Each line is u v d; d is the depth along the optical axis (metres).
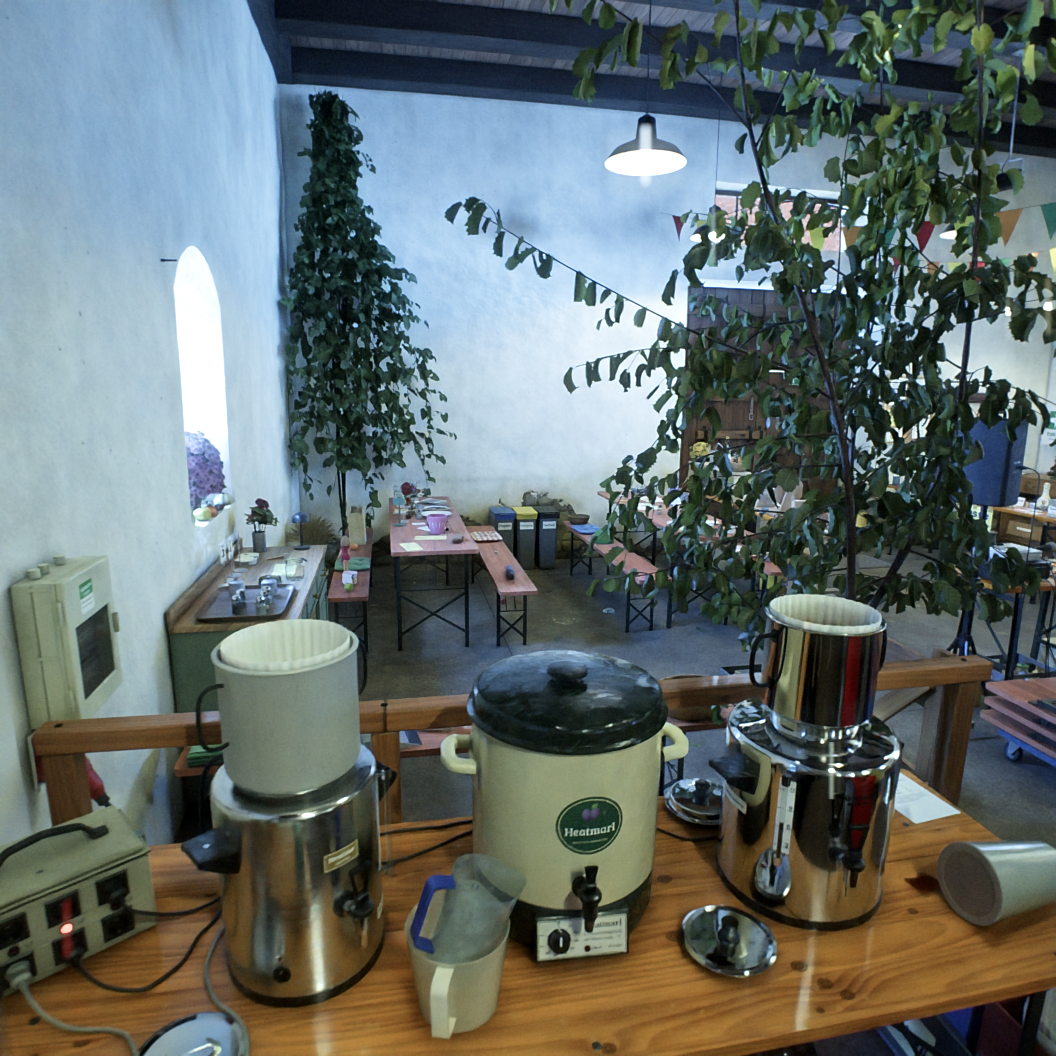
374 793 1.229
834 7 1.678
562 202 6.705
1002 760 3.392
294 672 1.077
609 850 1.241
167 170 2.844
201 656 2.748
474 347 6.803
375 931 1.257
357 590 4.518
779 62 5.636
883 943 1.311
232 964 1.197
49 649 1.622
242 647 1.225
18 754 1.485
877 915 1.384
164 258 2.792
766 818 1.354
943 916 1.378
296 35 5.155
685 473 8.057
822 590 2.477
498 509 6.972
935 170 2.117
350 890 1.178
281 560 3.732
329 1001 1.179
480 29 5.175
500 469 7.085
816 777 1.288
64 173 1.915
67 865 1.221
